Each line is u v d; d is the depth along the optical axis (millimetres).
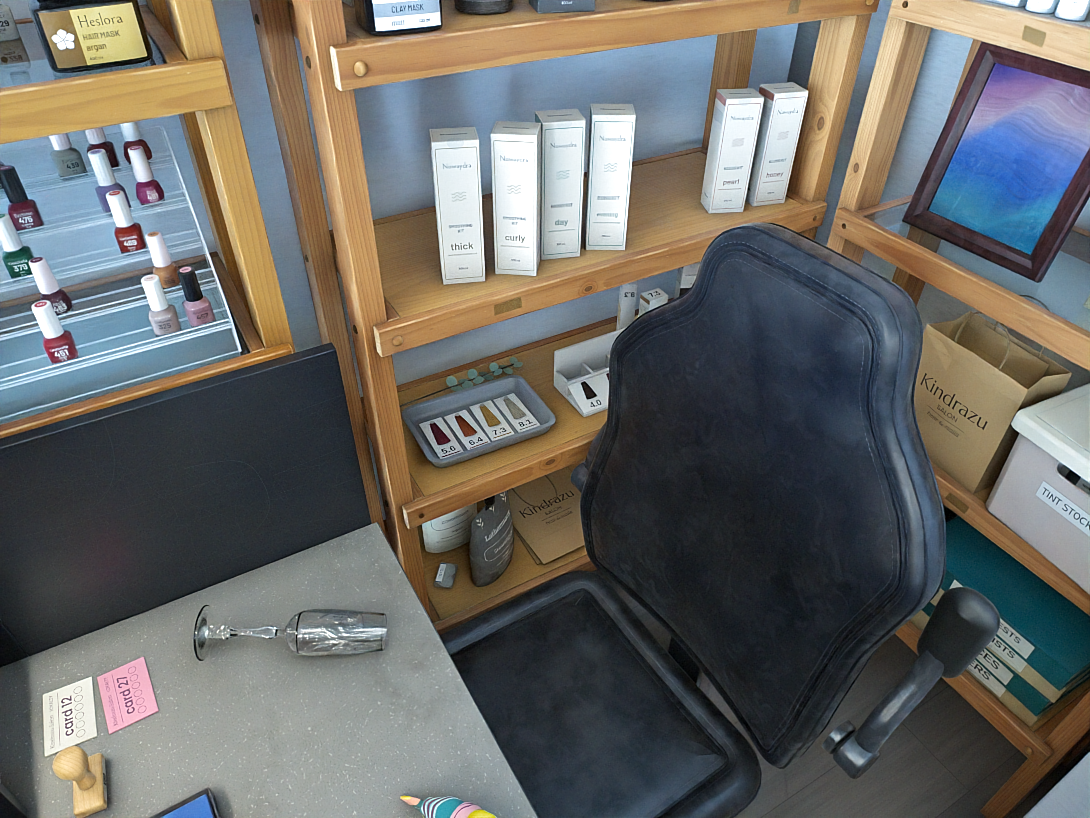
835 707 974
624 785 1087
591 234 1177
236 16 1050
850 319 816
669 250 1201
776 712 1034
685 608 1180
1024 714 1325
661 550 1190
